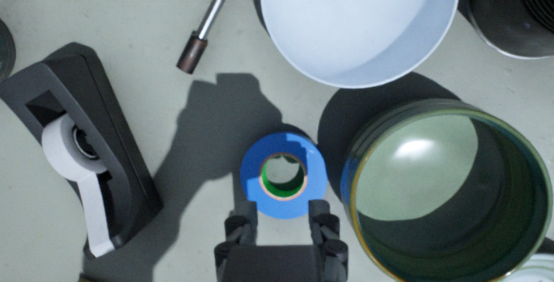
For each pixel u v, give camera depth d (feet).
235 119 0.994
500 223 0.820
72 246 1.139
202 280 1.083
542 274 0.898
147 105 1.028
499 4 0.708
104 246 0.868
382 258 0.754
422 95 0.909
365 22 0.871
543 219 0.674
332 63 0.848
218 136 1.009
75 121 0.899
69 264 1.151
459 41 0.877
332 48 0.873
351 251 0.997
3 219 1.167
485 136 0.839
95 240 0.876
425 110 0.699
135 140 1.050
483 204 0.867
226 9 0.954
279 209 0.946
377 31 0.863
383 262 0.742
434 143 0.881
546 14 0.606
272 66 0.957
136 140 1.049
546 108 0.868
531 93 0.868
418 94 0.910
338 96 0.942
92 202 0.907
